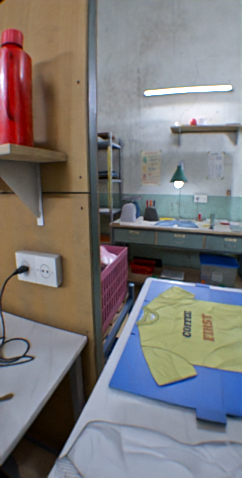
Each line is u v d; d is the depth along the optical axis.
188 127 2.545
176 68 2.631
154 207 3.000
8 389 0.489
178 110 2.731
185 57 2.569
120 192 3.178
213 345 0.726
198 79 2.579
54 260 0.653
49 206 0.664
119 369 0.638
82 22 0.522
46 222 0.679
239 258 2.848
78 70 0.552
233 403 0.515
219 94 2.540
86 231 0.639
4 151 0.413
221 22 2.339
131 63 2.787
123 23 2.701
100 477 0.307
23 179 0.597
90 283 0.671
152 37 2.634
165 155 2.895
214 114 2.607
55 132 0.609
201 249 2.355
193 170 2.821
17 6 0.566
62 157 0.590
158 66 2.692
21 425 0.407
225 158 2.670
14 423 0.408
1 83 0.447
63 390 0.816
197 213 2.911
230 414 0.487
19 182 0.583
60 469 0.316
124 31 2.722
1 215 0.737
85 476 0.309
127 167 3.089
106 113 3.031
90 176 0.620
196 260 3.037
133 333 0.801
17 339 0.666
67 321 0.732
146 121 2.884
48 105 0.600
